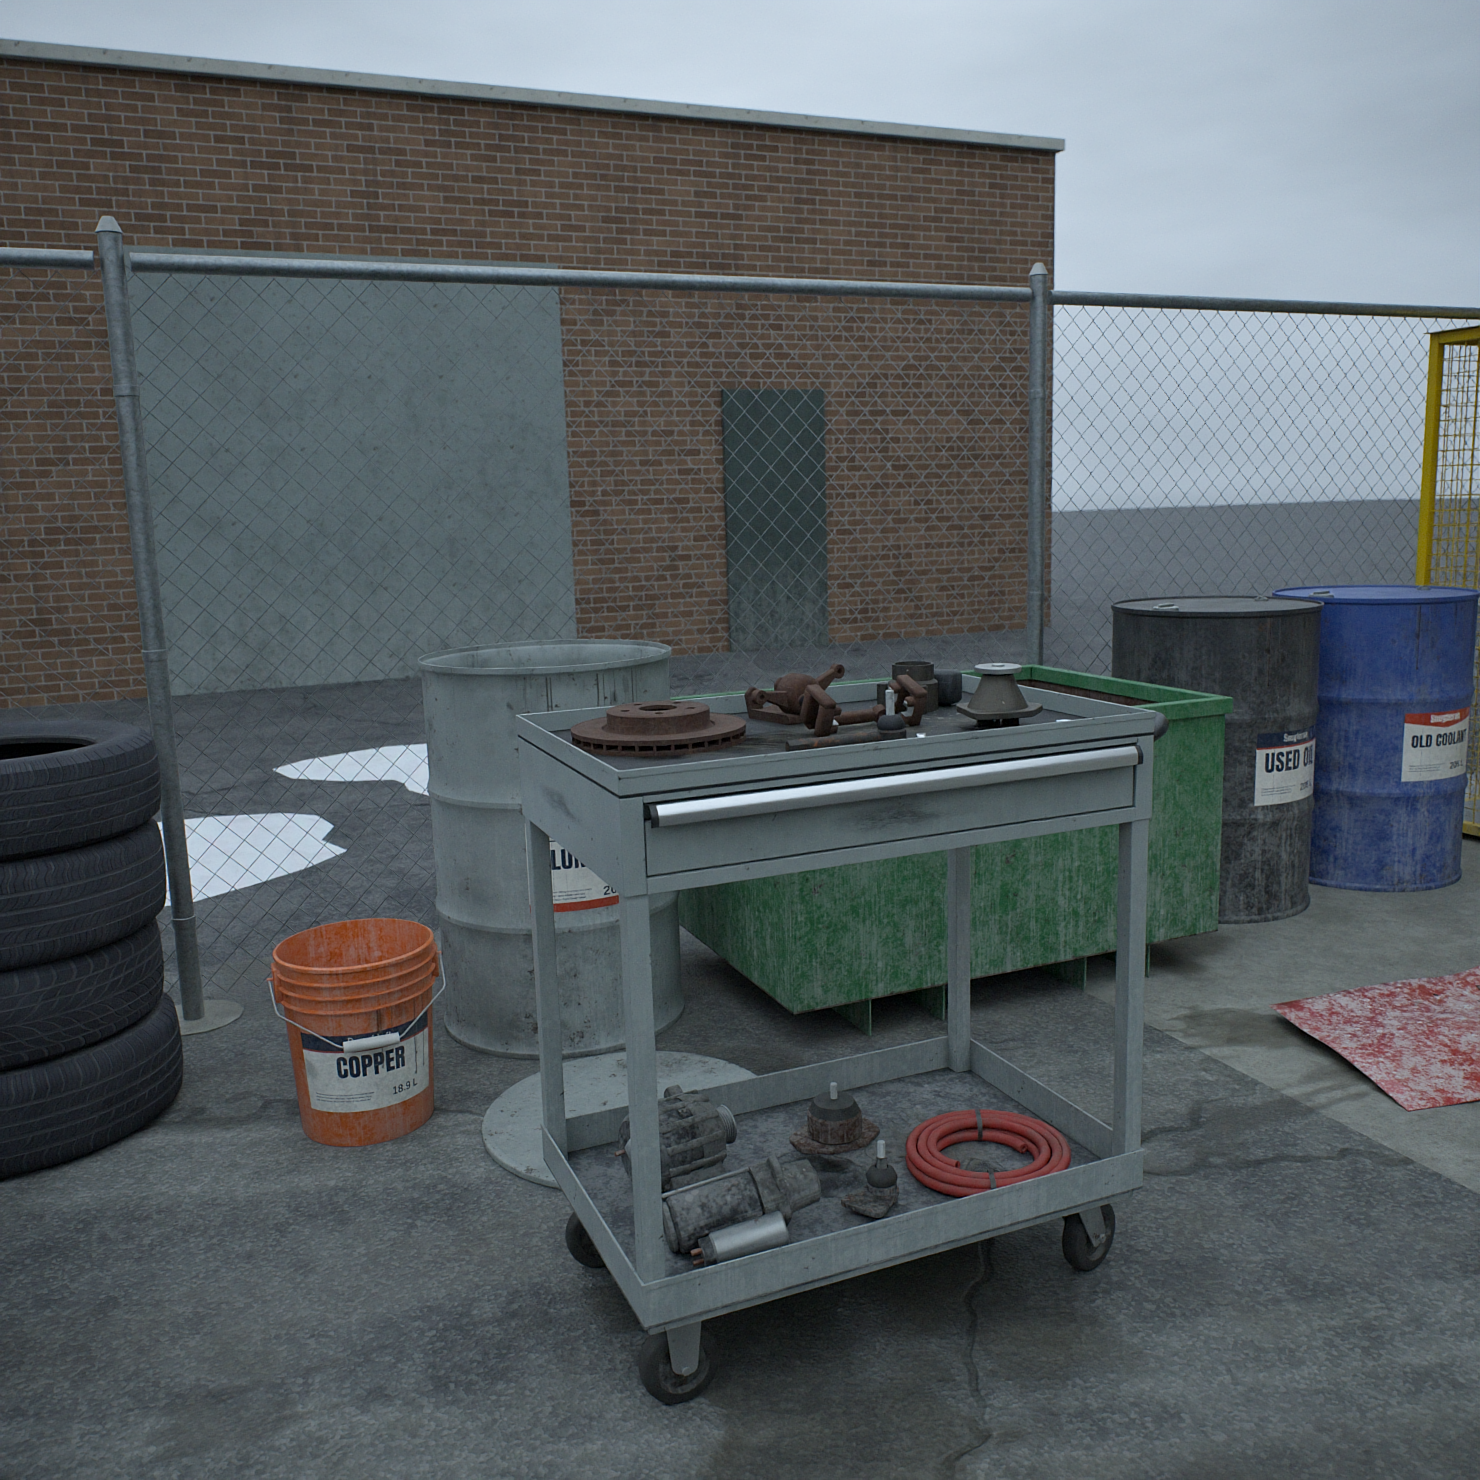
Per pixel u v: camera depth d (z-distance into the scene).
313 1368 1.899
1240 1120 2.556
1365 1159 2.394
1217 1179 2.341
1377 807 3.920
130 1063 2.598
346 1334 1.975
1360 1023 2.930
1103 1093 2.689
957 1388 1.814
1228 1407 1.760
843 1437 1.726
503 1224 2.266
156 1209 2.351
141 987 2.654
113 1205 2.369
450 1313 2.019
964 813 1.774
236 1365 1.911
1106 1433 1.718
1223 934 3.623
